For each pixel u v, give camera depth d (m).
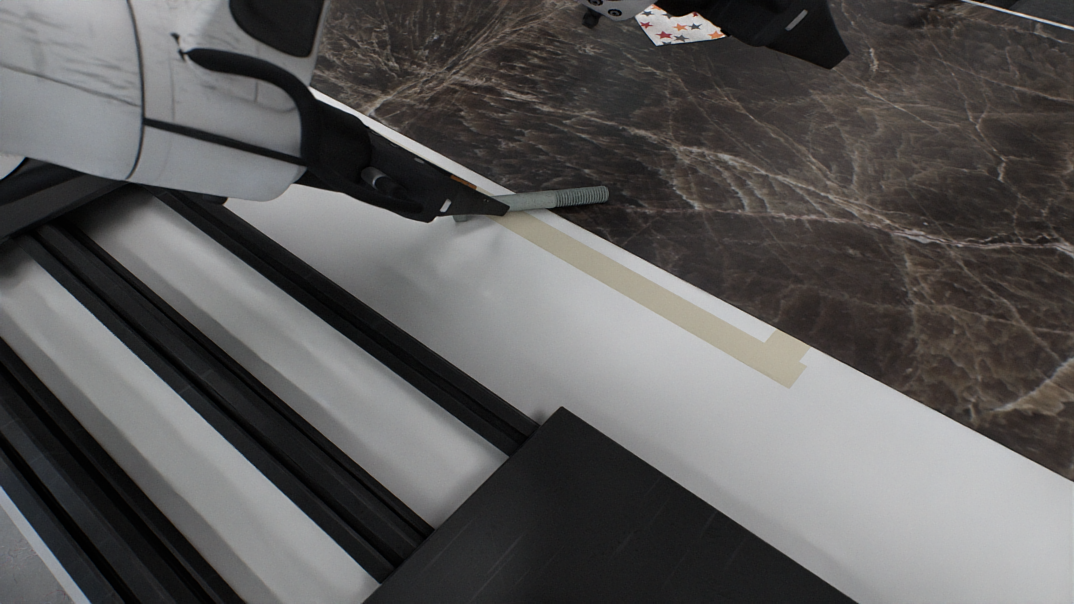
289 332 0.269
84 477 0.207
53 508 0.196
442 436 0.238
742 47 0.428
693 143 0.356
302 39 0.116
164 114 0.104
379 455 0.232
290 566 0.207
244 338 0.267
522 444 0.205
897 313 0.276
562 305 0.280
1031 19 0.456
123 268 0.287
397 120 0.370
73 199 0.280
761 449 0.235
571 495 0.192
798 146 0.355
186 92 0.105
